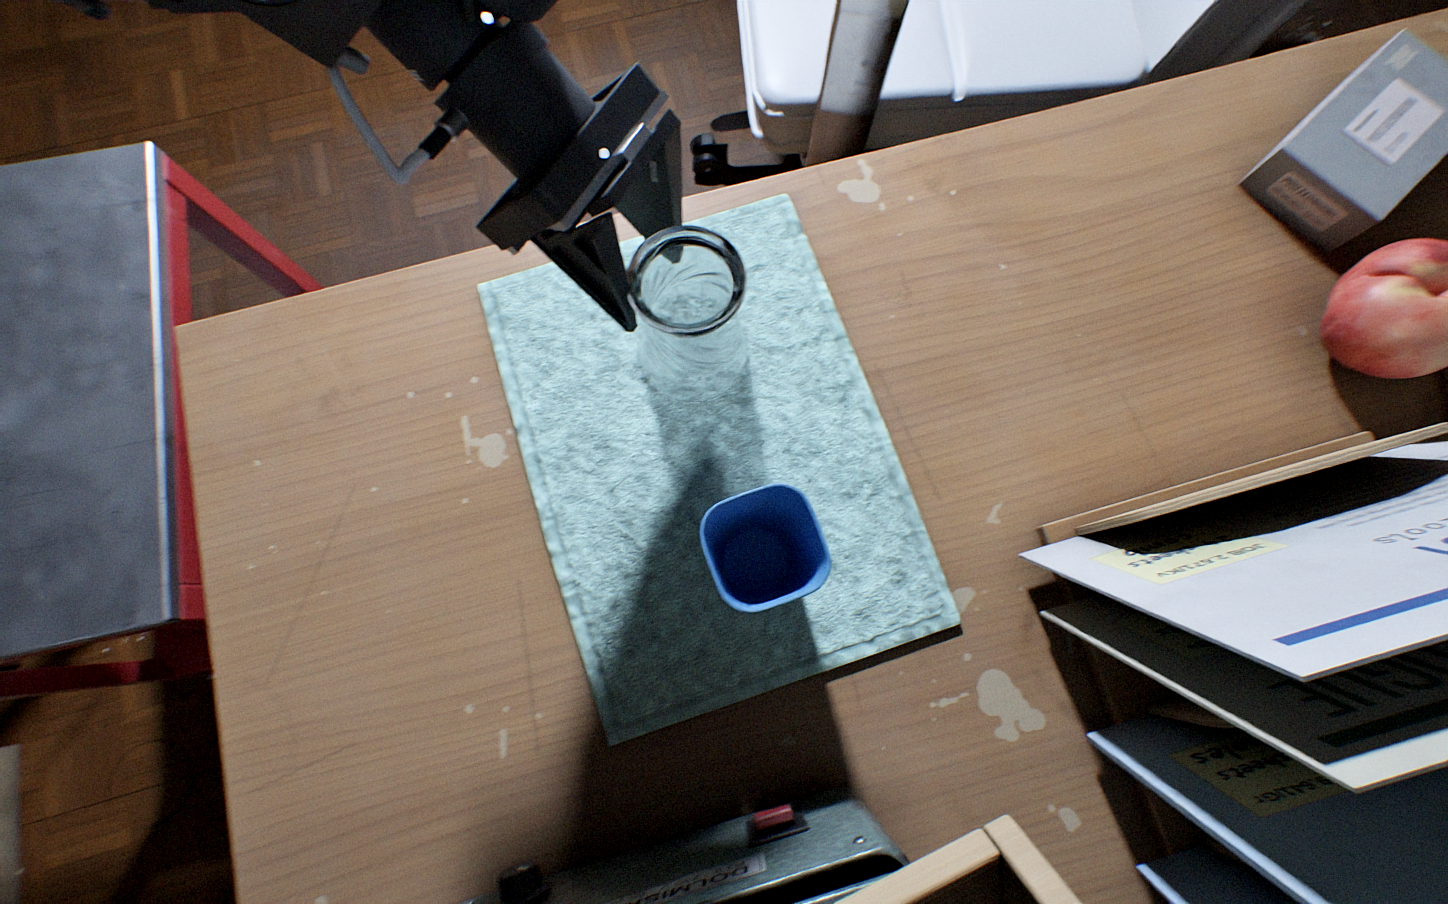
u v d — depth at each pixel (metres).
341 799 0.447
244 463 0.498
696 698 0.457
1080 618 0.437
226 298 1.310
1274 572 0.348
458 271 0.532
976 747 0.454
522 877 0.377
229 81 1.420
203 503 0.491
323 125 1.397
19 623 0.496
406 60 0.313
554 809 0.445
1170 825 0.432
